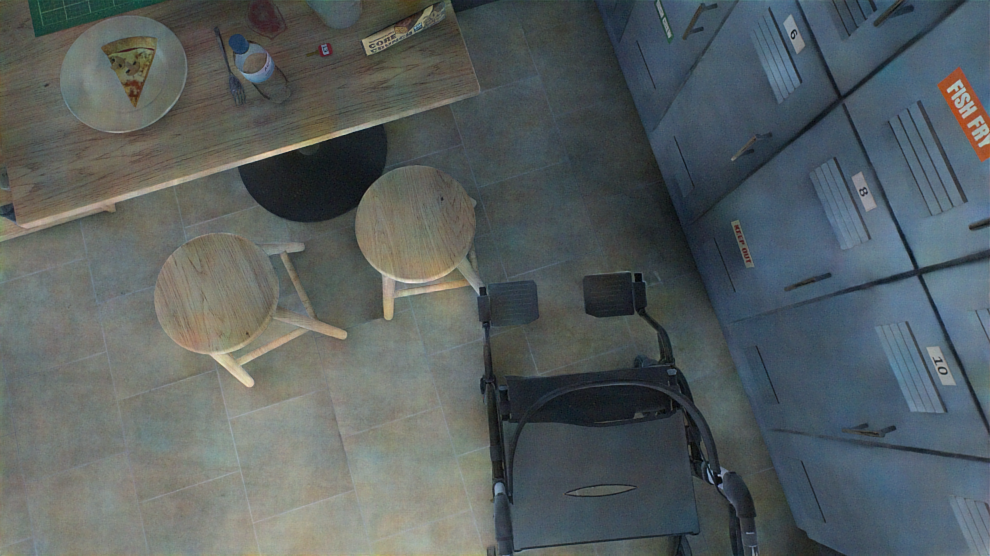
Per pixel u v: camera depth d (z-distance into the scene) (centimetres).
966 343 97.4
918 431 115.0
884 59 96.1
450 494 187.6
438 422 191.4
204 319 152.5
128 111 130.3
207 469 189.2
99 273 200.2
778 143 130.8
